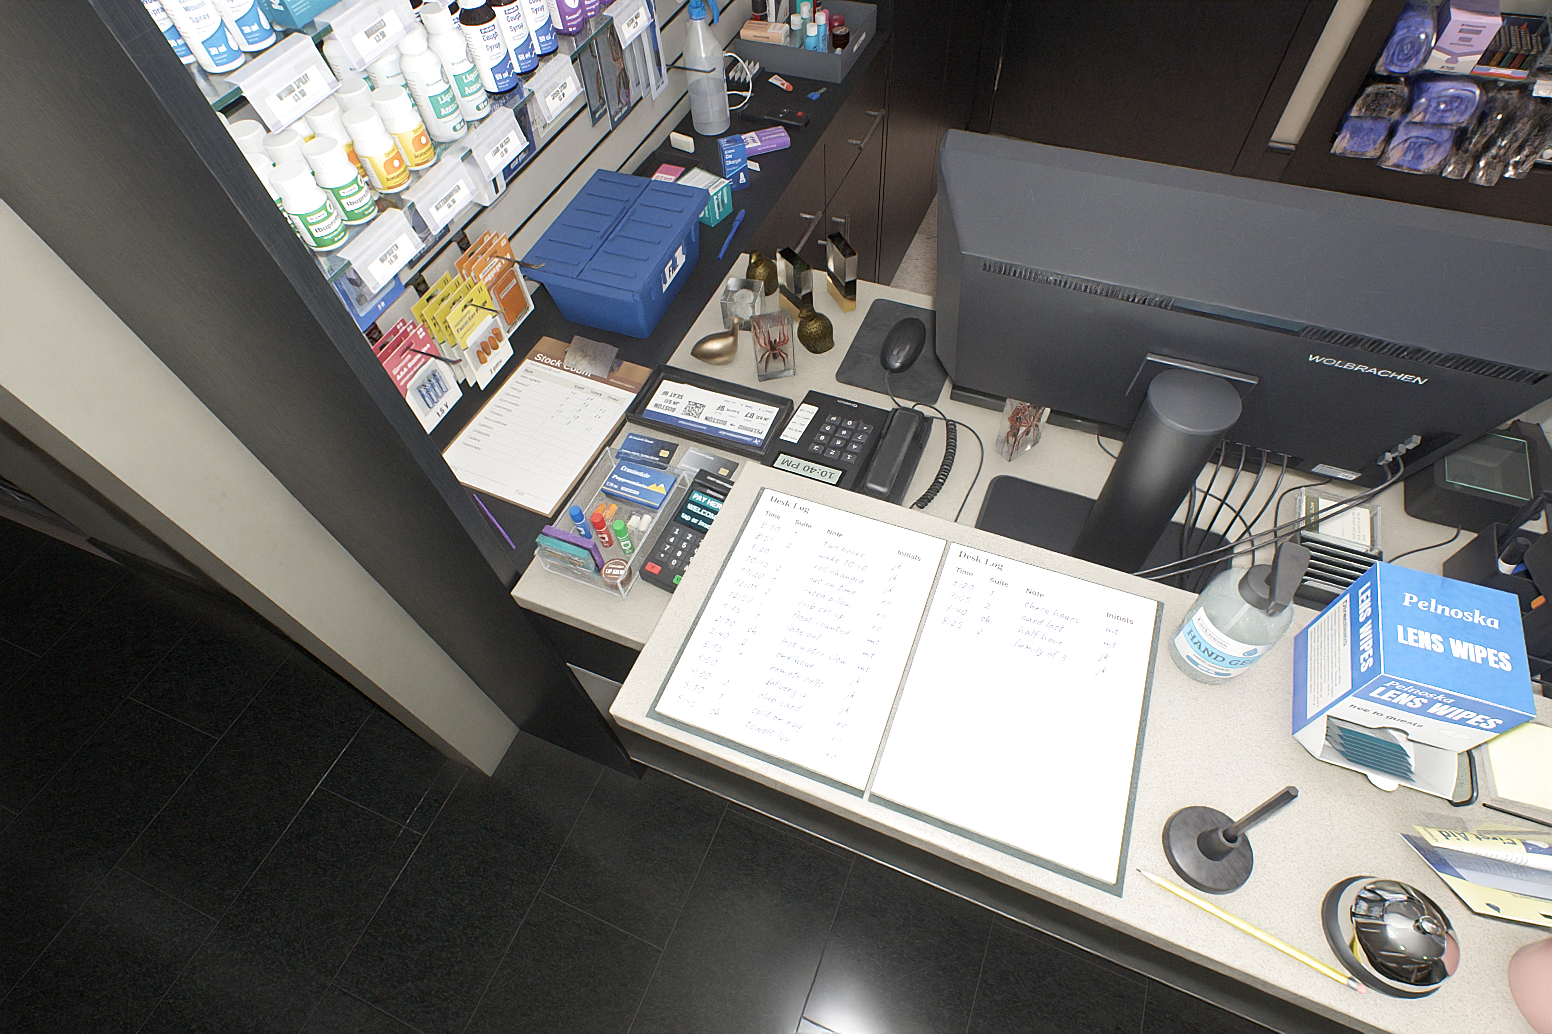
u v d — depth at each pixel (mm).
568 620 1071
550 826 1782
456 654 1519
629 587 1073
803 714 736
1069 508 1101
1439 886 644
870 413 1189
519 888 1712
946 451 1162
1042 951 1602
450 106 787
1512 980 602
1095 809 678
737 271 1435
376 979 1629
